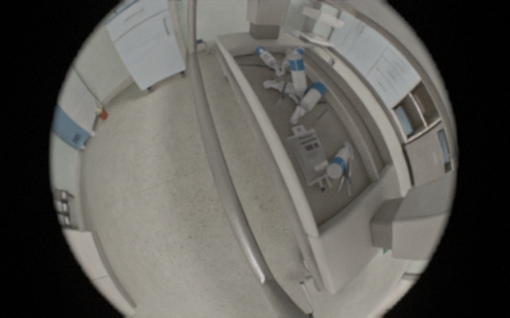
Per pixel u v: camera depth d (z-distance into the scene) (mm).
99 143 584
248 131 687
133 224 461
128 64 396
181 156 619
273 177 369
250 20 409
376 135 405
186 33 705
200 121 104
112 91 686
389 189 292
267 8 309
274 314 338
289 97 449
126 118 677
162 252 441
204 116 104
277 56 554
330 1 135
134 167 572
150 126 664
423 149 429
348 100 492
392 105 749
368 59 755
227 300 378
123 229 431
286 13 345
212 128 103
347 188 345
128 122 667
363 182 362
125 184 530
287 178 320
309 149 342
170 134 654
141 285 290
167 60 583
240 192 586
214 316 303
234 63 411
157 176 573
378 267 401
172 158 612
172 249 459
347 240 239
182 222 516
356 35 663
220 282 424
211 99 746
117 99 752
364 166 381
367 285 343
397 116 789
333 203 335
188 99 741
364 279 382
